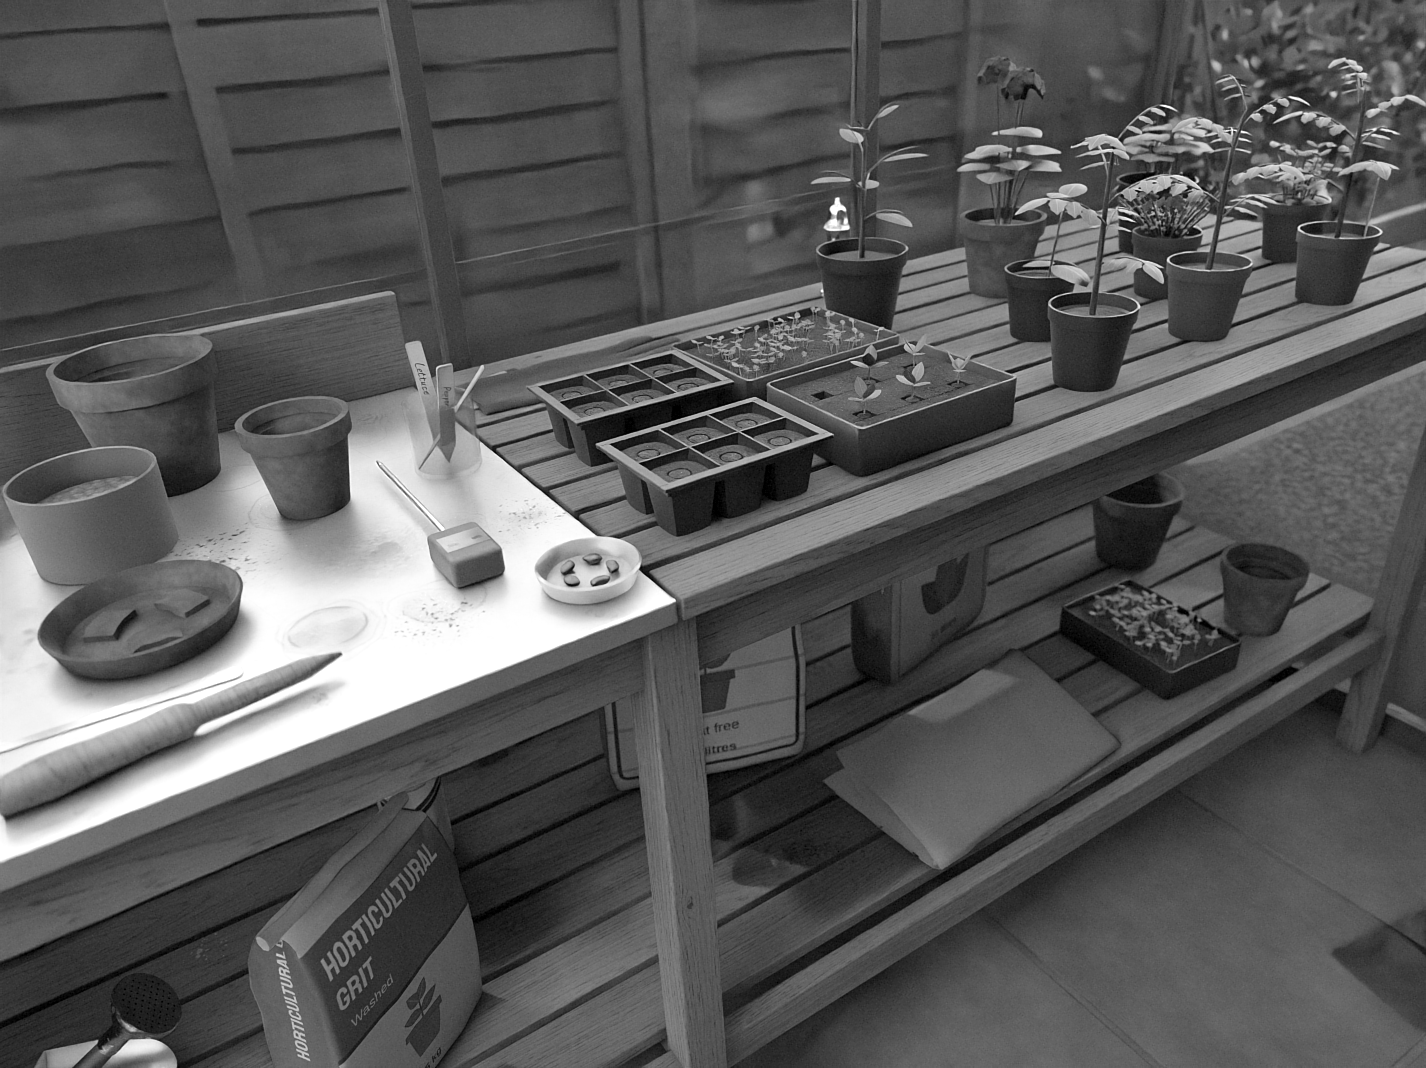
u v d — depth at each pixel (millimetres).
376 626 811
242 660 781
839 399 1053
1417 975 1423
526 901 1273
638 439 964
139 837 684
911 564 997
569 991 1160
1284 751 1809
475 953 1125
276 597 856
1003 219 1454
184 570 870
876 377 1099
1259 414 1232
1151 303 1388
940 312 1404
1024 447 1029
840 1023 1402
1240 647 1572
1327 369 1276
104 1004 1179
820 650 1687
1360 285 1405
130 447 946
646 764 925
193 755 689
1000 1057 1349
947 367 1113
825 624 1750
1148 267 1034
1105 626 1633
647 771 928
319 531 952
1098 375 1127
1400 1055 1327
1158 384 1165
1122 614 1658
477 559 849
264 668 770
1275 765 1781
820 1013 1416
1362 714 1765
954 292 1476
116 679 768
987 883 1301
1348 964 1442
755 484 927
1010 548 1932
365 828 1003
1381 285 1400
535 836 1376
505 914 1257
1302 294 1356
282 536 948
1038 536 1965
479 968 1143
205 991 1194
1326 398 1301
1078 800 1733
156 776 673
